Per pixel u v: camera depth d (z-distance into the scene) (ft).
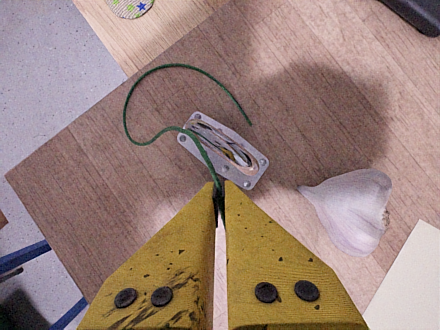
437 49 0.666
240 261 0.173
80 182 0.734
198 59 0.715
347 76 0.682
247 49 0.705
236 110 0.704
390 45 0.676
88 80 3.875
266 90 0.698
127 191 0.722
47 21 3.952
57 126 3.896
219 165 0.545
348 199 0.525
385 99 0.673
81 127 0.738
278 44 0.699
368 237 0.495
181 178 0.711
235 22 0.710
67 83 3.901
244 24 0.708
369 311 0.662
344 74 0.683
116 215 0.723
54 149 0.742
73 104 3.884
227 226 0.232
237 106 0.696
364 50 0.681
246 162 0.392
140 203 0.718
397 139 0.668
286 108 0.693
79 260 0.728
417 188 0.661
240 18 0.709
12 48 3.987
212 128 0.389
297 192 0.685
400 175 0.666
